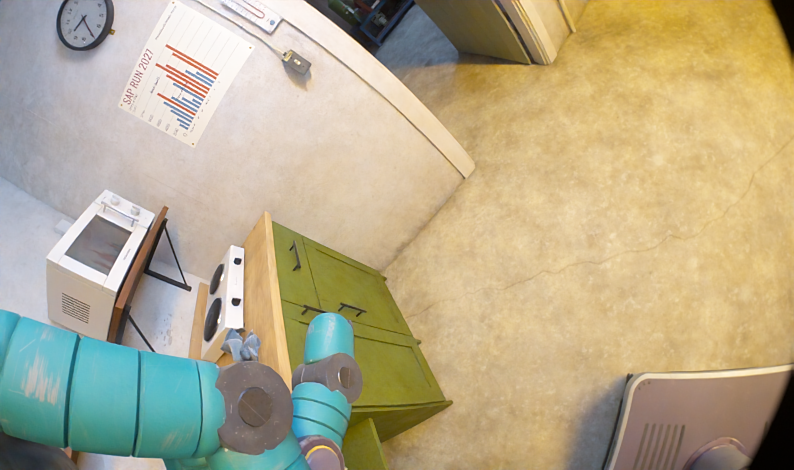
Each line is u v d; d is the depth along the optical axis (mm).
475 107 1619
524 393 742
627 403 318
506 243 1114
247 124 1090
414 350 1107
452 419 913
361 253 1604
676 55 473
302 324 843
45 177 938
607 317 611
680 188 472
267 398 67
